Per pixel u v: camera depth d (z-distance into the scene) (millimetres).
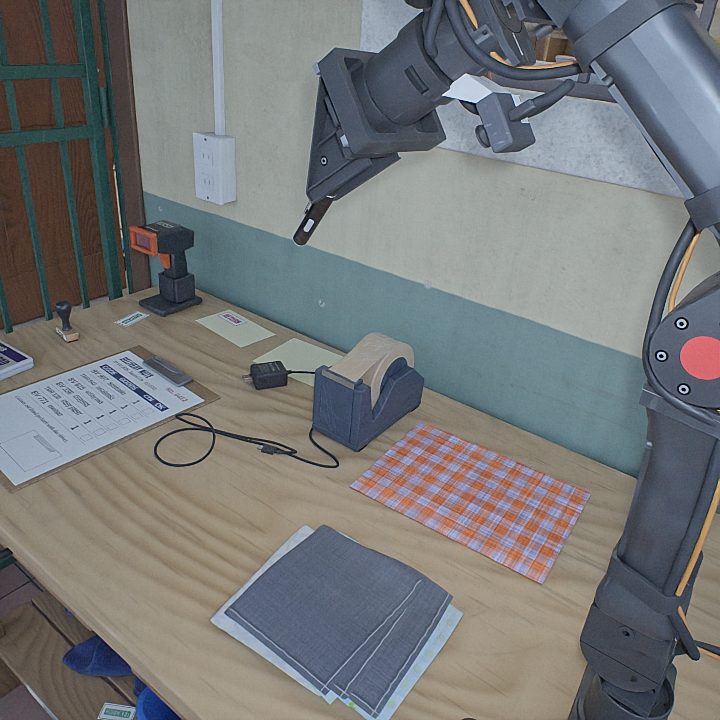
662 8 320
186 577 655
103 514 725
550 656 605
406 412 949
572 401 914
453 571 691
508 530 751
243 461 830
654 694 493
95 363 1012
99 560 666
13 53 2284
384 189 981
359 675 558
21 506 726
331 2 921
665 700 508
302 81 1003
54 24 2369
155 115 1247
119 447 835
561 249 844
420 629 611
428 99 436
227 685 554
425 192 939
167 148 1260
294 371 1017
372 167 517
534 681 580
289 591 628
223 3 1043
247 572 668
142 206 1369
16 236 2527
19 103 2361
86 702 1108
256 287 1245
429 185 931
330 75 442
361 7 895
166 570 661
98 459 810
